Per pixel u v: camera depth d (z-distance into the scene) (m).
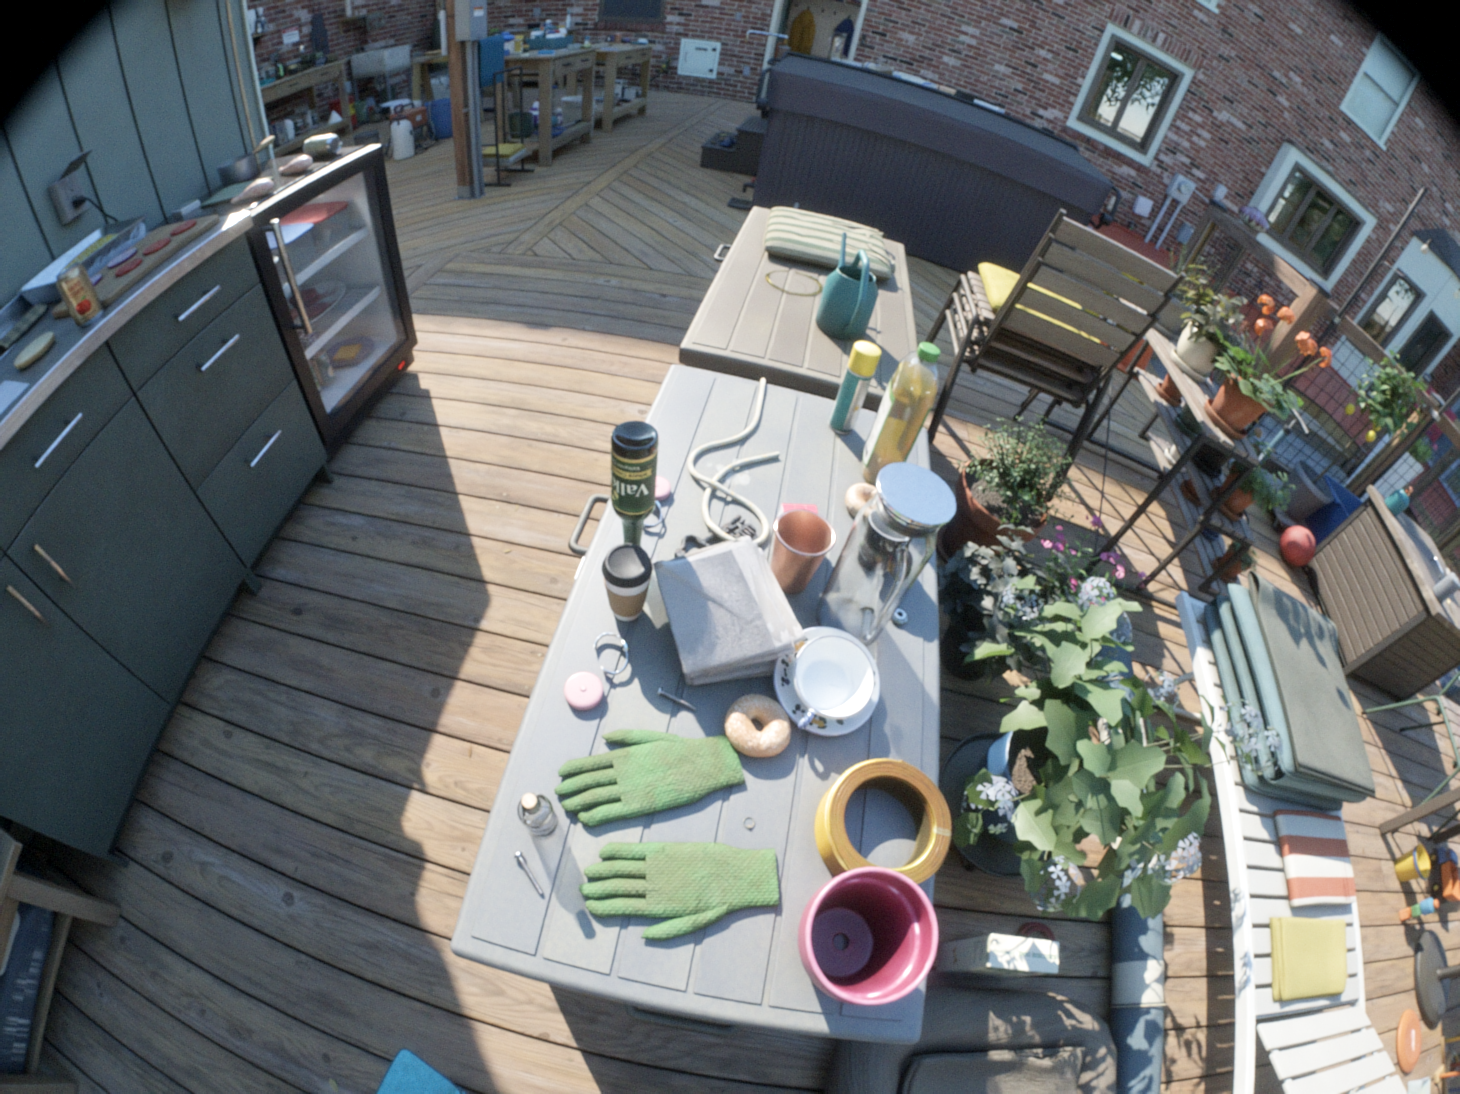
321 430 1.478
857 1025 0.604
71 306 0.538
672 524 0.922
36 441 0.560
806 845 0.703
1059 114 4.873
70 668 0.749
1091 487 2.172
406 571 1.484
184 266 0.735
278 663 1.291
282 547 1.462
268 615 1.351
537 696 0.750
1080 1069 0.965
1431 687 2.183
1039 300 1.349
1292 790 1.104
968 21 4.192
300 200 1.010
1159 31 3.423
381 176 1.254
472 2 1.791
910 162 2.627
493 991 1.037
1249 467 1.279
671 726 0.758
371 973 1.001
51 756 0.710
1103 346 1.416
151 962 0.867
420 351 1.991
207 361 0.907
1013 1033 0.994
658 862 0.655
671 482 0.968
